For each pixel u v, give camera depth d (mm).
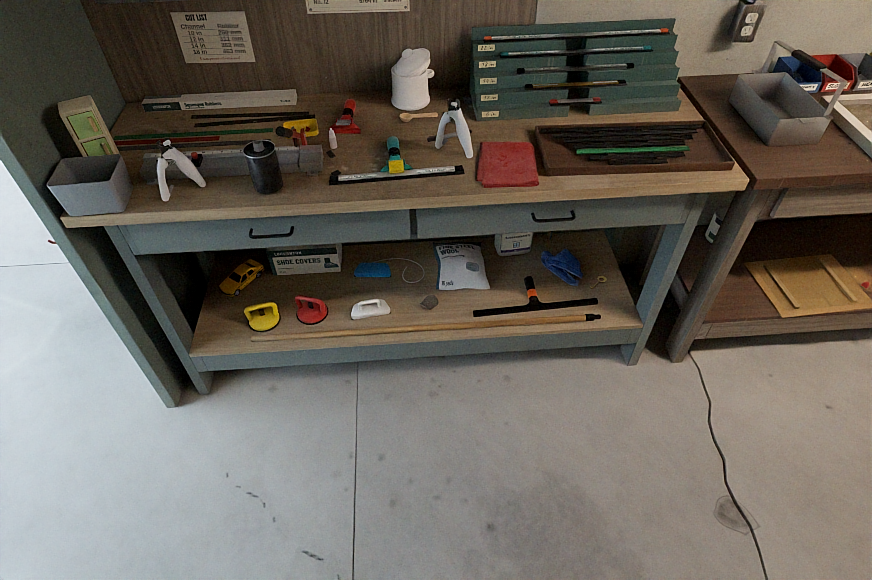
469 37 1751
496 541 1748
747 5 1692
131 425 2040
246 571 1699
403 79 1691
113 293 1687
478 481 1879
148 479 1900
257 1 1633
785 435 1977
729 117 1708
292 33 1705
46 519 1814
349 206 1468
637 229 2388
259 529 1783
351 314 2026
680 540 1742
